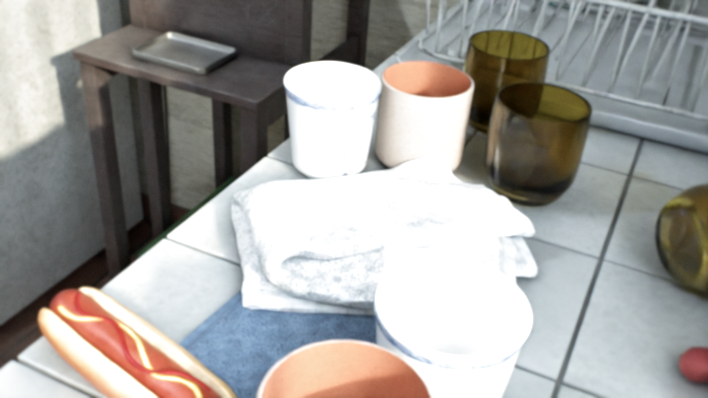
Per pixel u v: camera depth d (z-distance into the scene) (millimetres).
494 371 362
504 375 373
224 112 1762
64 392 434
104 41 1356
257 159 1257
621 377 472
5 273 1660
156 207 1647
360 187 580
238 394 435
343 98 656
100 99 1363
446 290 420
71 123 1712
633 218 627
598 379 469
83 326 434
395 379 364
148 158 1584
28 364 454
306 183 578
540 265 565
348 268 508
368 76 635
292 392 368
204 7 1339
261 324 486
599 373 473
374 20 1539
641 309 528
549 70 860
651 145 742
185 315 495
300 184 573
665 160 717
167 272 531
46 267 1775
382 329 370
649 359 487
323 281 495
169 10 1376
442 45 905
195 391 394
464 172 674
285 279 481
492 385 370
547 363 478
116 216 1504
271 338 476
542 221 615
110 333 426
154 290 514
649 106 741
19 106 1560
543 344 493
